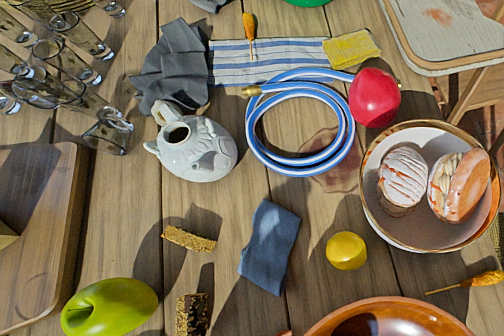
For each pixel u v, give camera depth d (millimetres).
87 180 342
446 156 270
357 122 394
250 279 306
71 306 234
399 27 425
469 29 447
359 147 381
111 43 412
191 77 372
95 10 431
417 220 342
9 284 284
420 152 353
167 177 350
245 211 342
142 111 372
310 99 401
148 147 281
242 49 420
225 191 349
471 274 334
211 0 429
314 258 328
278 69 412
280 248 321
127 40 416
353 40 422
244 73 406
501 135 837
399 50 442
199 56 388
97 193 338
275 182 357
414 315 279
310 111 395
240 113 387
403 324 290
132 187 343
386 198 302
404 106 407
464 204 268
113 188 341
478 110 1330
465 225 316
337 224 344
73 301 236
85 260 313
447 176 256
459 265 336
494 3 1582
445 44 433
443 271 333
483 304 323
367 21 458
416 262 334
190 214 337
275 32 439
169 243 324
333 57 408
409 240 326
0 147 350
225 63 410
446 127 295
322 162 369
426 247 314
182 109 370
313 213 346
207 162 296
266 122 385
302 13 455
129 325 253
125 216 331
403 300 234
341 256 275
